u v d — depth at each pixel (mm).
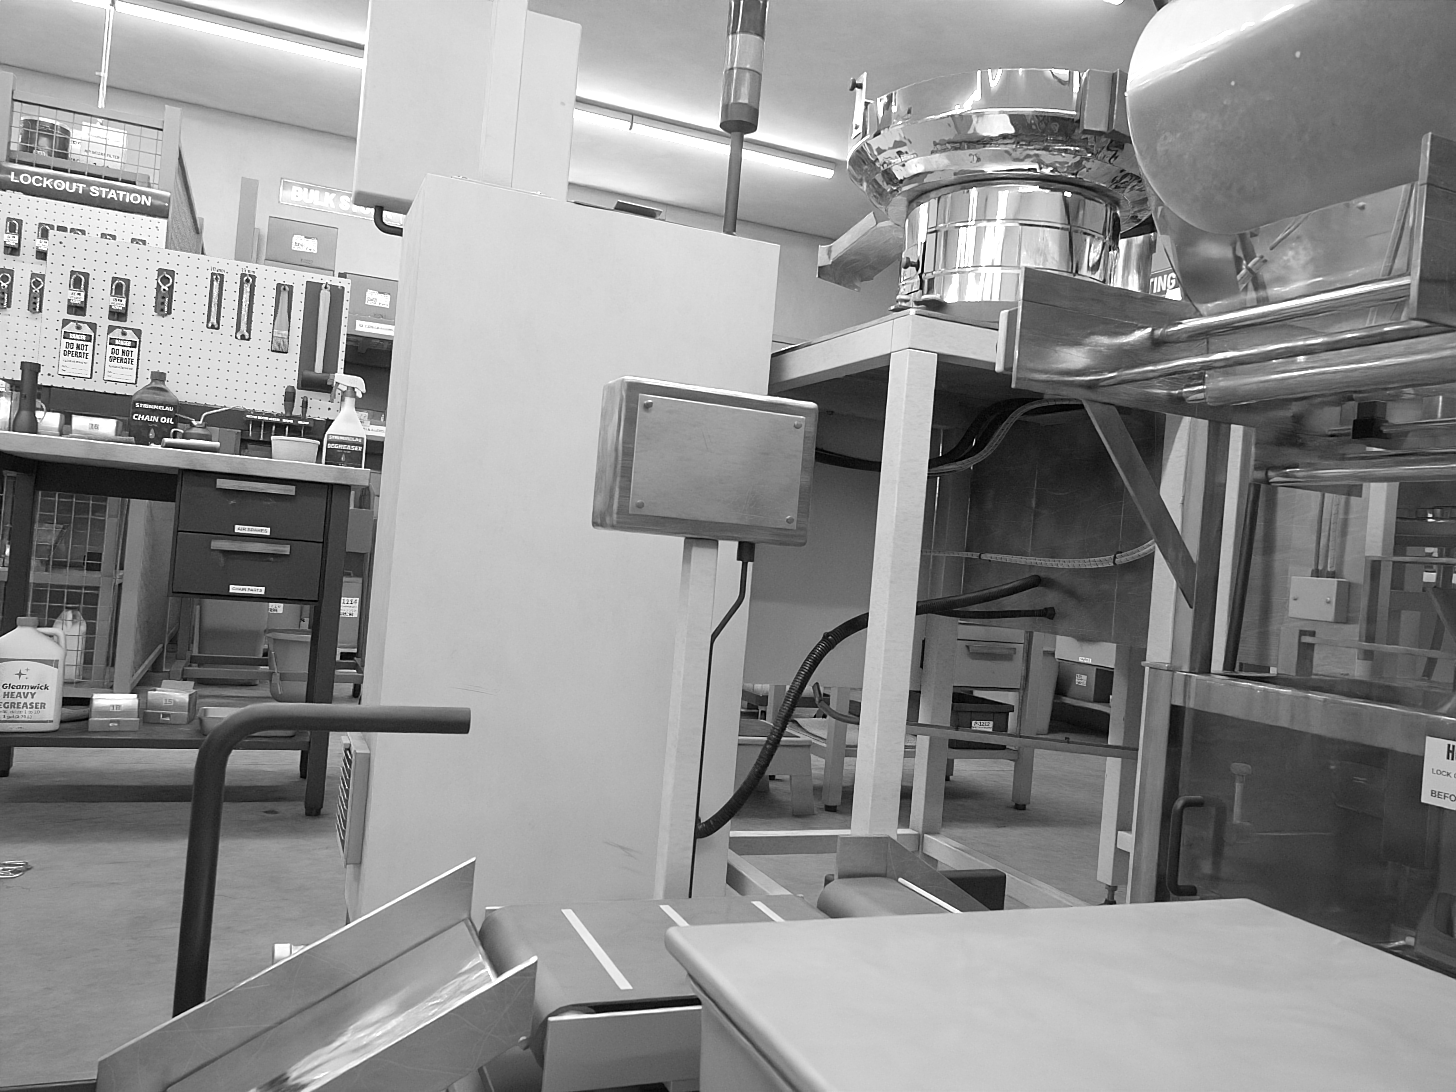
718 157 6468
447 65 2137
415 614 1722
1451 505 1576
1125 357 1250
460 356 1738
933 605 1987
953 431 2408
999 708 3728
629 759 1859
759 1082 480
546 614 1800
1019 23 4618
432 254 1718
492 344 1756
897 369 1617
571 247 1800
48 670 2707
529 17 2193
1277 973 577
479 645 1760
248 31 5228
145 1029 1622
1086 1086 427
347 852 1760
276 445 2963
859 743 1630
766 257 1930
